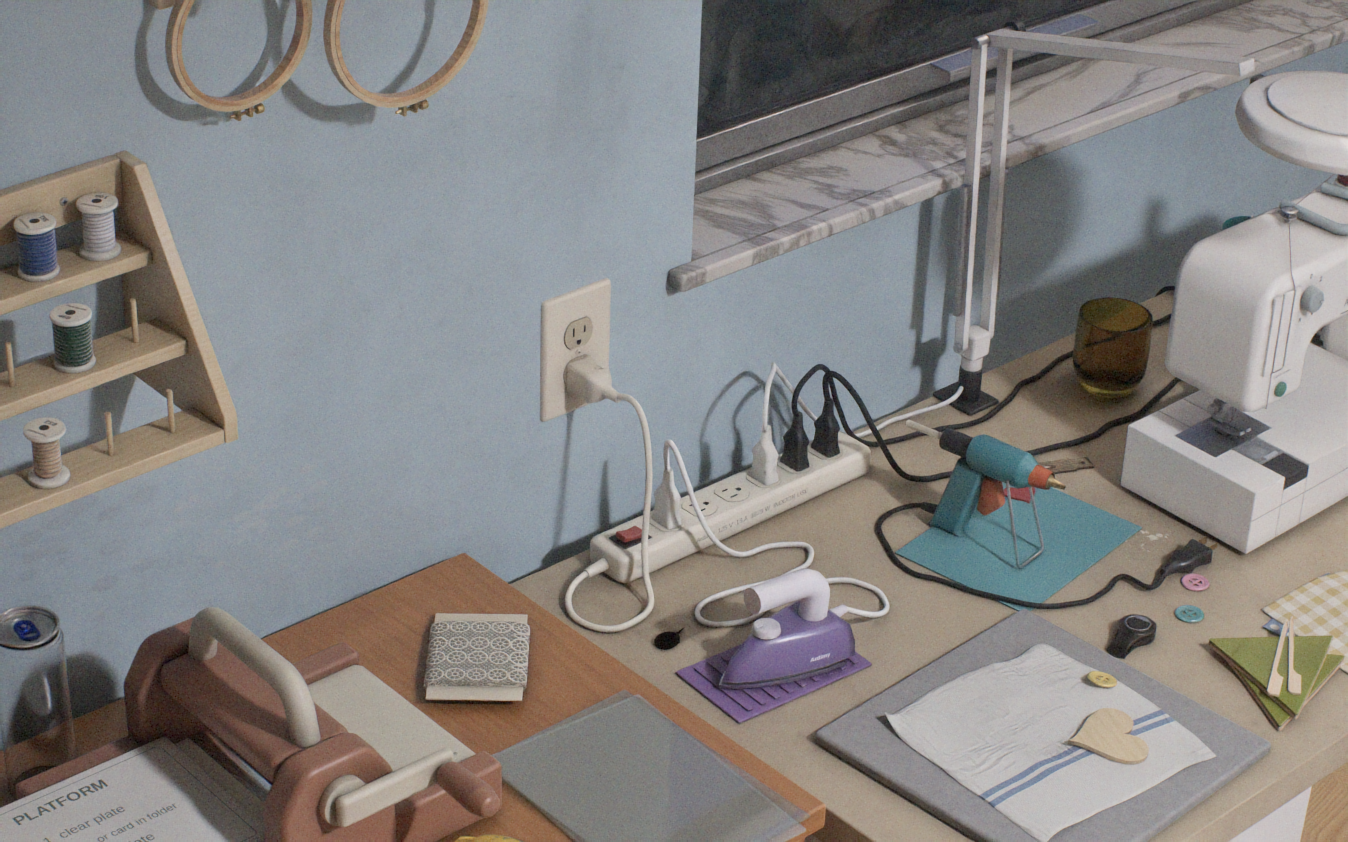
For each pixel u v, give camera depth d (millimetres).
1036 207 2878
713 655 2409
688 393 2620
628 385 2557
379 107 2212
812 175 2711
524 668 2294
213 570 2297
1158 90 2932
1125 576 2529
